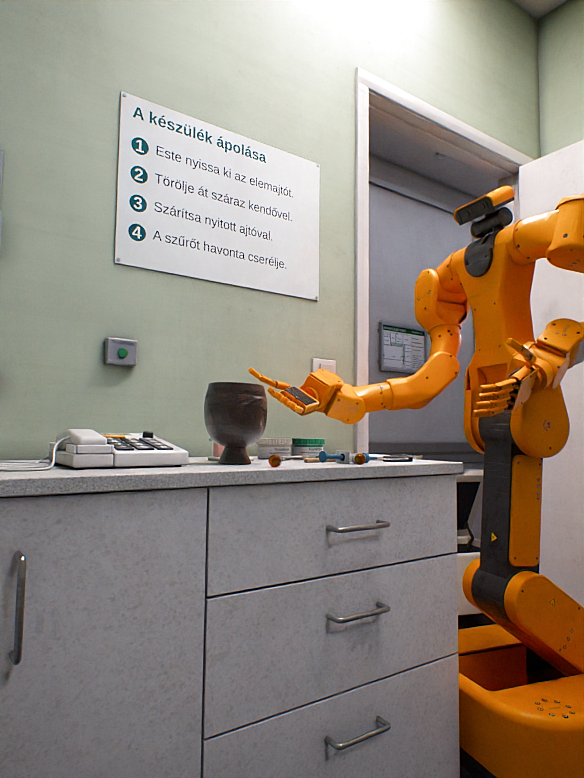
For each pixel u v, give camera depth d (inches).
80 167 48.33
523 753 43.11
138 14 52.31
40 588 28.85
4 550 27.98
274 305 59.49
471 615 111.52
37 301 45.66
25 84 46.09
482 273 54.24
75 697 29.53
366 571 42.05
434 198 155.00
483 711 46.28
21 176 45.50
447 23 80.05
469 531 117.99
